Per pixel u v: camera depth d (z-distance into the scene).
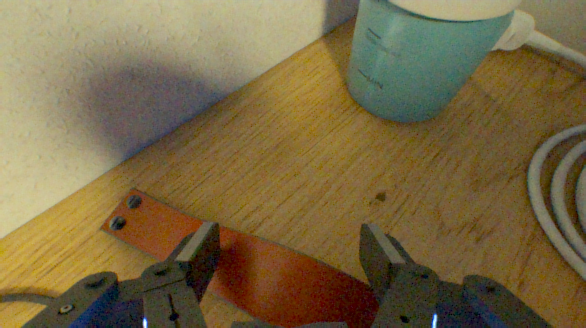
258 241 0.126
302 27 0.248
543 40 0.228
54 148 0.163
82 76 0.149
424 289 0.080
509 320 0.069
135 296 0.083
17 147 0.149
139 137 0.201
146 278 0.085
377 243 0.109
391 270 0.096
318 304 0.104
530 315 0.070
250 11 0.197
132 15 0.146
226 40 0.199
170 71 0.184
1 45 0.119
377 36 0.164
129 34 0.151
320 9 0.249
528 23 0.225
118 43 0.150
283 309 0.104
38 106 0.143
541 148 0.191
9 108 0.135
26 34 0.122
